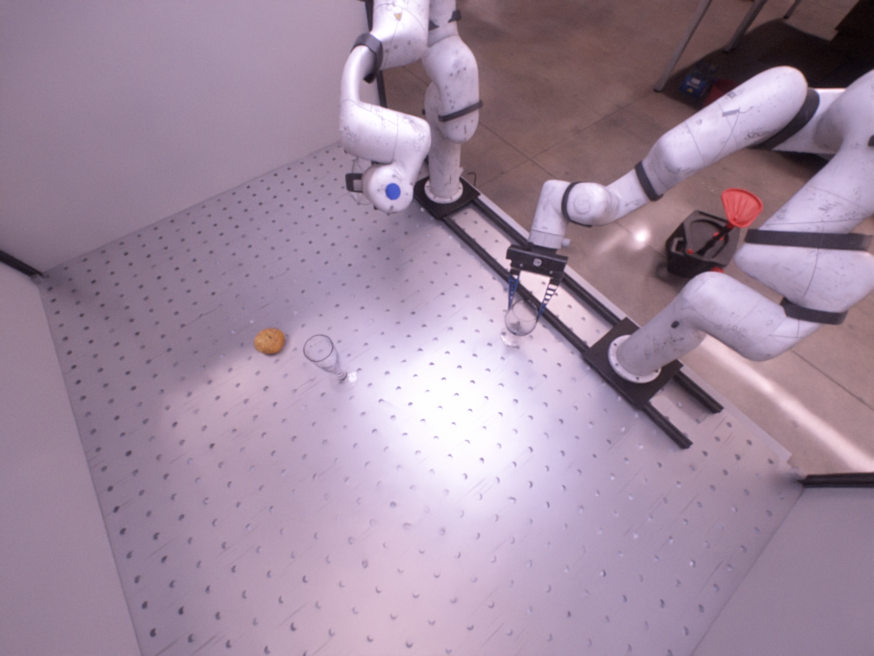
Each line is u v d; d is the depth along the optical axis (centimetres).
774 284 49.9
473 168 236.9
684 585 62.6
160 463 71.8
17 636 45.4
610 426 76.0
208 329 87.7
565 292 92.6
